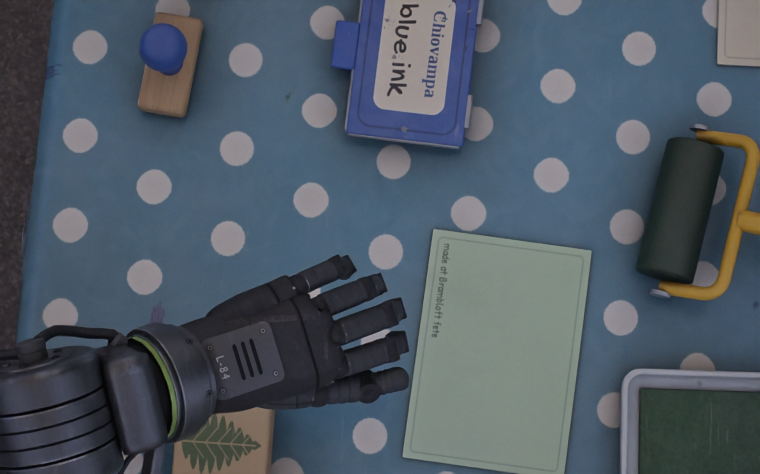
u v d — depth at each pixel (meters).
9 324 2.091
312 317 1.167
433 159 1.392
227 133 1.396
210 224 1.386
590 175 1.390
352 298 1.188
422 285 1.379
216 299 1.378
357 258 1.382
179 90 1.382
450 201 1.388
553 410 1.364
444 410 1.364
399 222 1.386
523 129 1.395
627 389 1.351
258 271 1.381
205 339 1.152
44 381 1.078
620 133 1.395
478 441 1.361
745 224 1.337
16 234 2.105
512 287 1.376
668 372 1.352
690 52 1.403
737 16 1.404
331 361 1.168
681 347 1.372
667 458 1.351
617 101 1.398
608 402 1.367
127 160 1.393
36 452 1.082
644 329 1.374
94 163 1.393
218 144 1.394
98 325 1.376
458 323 1.373
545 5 1.408
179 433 1.138
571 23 1.406
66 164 1.393
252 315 1.165
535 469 1.358
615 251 1.382
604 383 1.369
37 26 2.139
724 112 1.397
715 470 1.349
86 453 1.091
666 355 1.371
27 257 1.390
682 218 1.347
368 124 1.377
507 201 1.388
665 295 1.352
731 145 1.359
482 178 1.390
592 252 1.382
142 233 1.385
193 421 1.134
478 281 1.377
